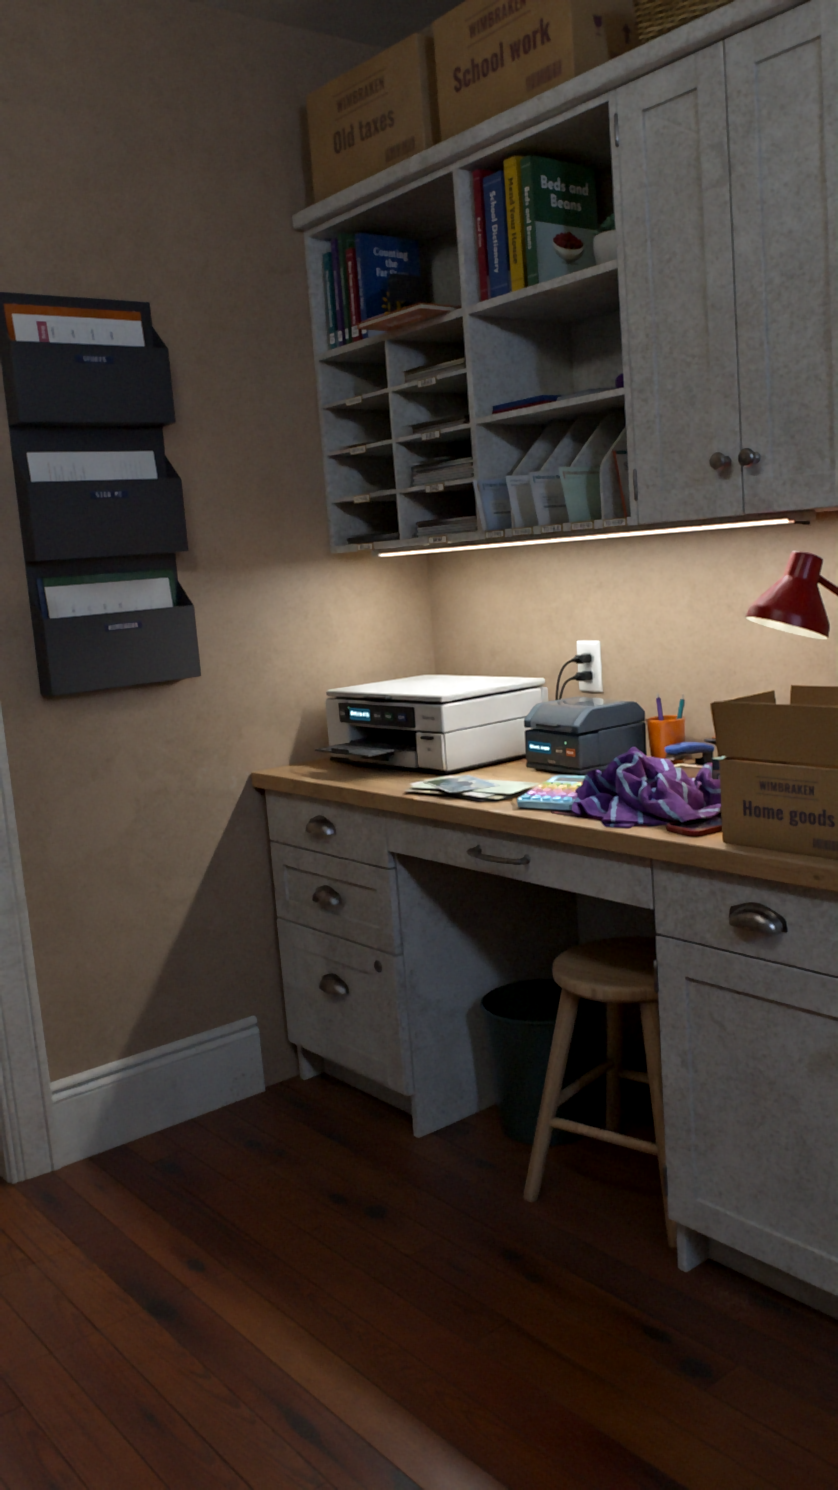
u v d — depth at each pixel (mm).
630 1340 1884
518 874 2196
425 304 2441
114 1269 2191
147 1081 2711
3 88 2379
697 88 1949
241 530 2783
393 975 2544
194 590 2719
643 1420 1707
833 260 1815
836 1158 1760
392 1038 2589
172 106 2604
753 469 1980
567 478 2299
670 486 2126
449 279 2890
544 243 2314
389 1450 1687
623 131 2075
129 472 2590
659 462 2128
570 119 2170
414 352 2702
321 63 2827
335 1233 2257
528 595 2859
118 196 2543
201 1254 2220
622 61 2018
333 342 2838
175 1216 2361
